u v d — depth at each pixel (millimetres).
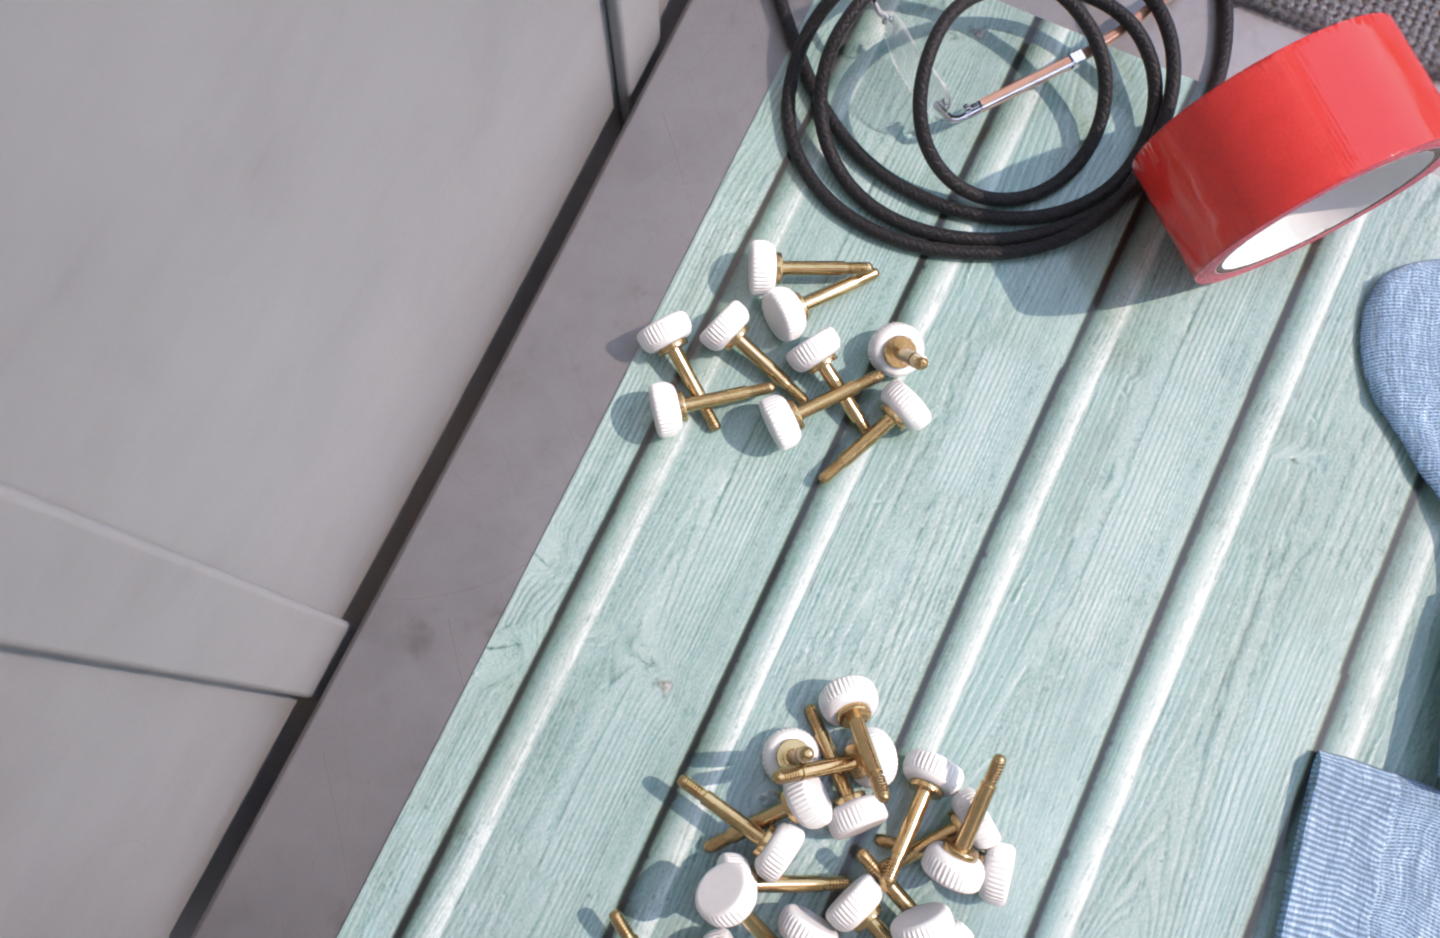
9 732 377
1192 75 641
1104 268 621
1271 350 613
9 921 432
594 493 601
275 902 568
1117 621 589
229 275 376
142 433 370
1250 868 569
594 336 617
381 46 402
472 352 616
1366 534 596
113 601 381
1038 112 637
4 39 259
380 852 572
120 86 296
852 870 569
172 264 347
